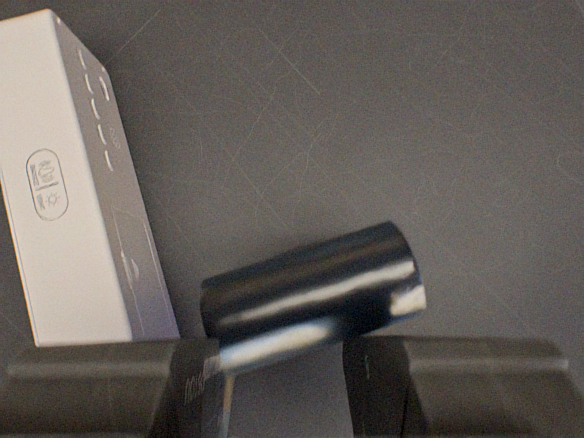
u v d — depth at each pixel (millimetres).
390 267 125
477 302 227
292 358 227
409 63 250
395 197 238
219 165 245
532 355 74
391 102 247
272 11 259
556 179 236
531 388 71
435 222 235
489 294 228
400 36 253
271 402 224
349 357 147
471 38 251
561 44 249
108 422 65
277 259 137
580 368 220
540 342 77
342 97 249
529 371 74
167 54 257
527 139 240
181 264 237
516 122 242
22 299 237
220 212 241
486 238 233
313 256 132
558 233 232
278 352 129
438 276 230
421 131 244
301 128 247
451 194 237
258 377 226
